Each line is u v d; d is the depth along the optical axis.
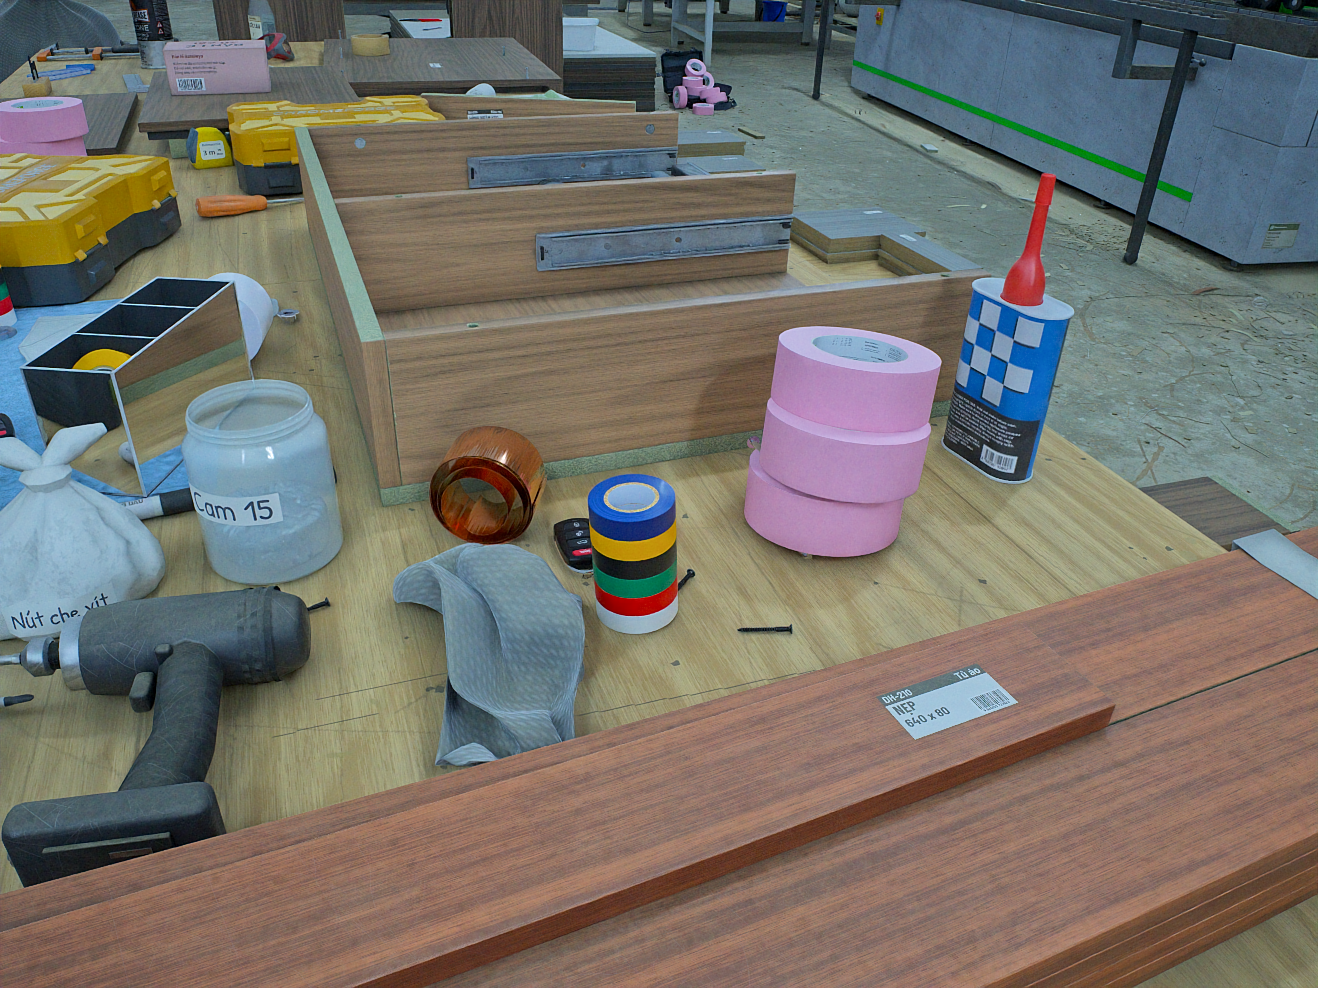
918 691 0.547
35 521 0.670
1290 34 3.436
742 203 1.290
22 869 0.484
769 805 0.475
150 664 0.616
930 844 0.480
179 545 0.794
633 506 0.716
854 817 0.484
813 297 0.909
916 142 5.687
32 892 0.437
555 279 1.248
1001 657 0.574
